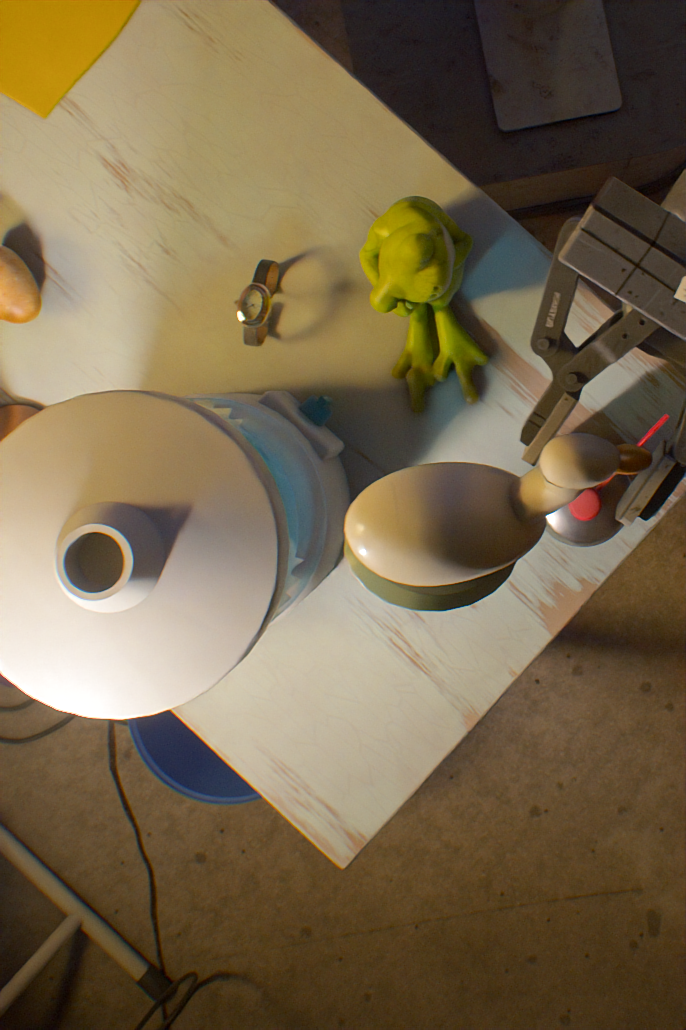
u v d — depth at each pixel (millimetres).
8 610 613
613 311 883
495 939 1585
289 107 890
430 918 1586
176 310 881
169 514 611
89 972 1581
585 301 882
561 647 1607
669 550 1615
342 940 1584
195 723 864
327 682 866
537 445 487
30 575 610
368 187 887
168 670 612
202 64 892
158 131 888
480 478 507
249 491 620
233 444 622
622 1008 1580
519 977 1582
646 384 879
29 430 622
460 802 1595
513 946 1585
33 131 888
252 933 1585
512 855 1591
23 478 617
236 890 1588
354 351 879
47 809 1593
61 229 884
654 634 1609
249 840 1591
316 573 784
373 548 493
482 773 1597
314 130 889
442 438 876
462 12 1353
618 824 1594
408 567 496
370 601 869
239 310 836
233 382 878
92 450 616
